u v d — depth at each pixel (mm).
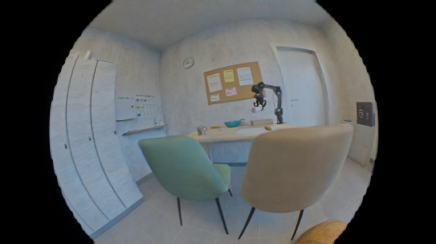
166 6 434
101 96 447
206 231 484
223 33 1137
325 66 619
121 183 579
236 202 786
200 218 631
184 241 370
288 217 406
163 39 1231
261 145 192
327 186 115
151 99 1580
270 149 178
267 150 184
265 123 983
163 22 772
